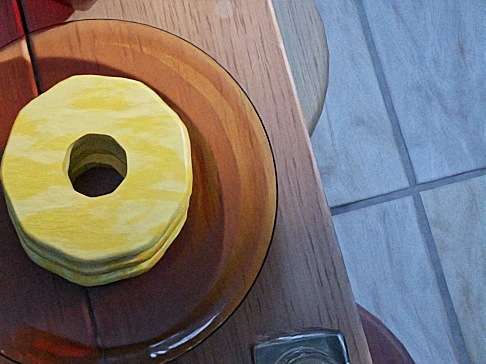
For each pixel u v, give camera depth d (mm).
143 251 412
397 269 1208
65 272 424
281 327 442
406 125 1241
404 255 1211
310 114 768
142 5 468
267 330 442
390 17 1266
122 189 403
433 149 1236
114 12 467
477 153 1237
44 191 402
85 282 424
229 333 441
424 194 1225
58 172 403
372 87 1249
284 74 463
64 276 427
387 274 1207
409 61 1256
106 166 443
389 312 1198
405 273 1207
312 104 770
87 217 400
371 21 1265
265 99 461
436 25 1265
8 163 404
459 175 1234
